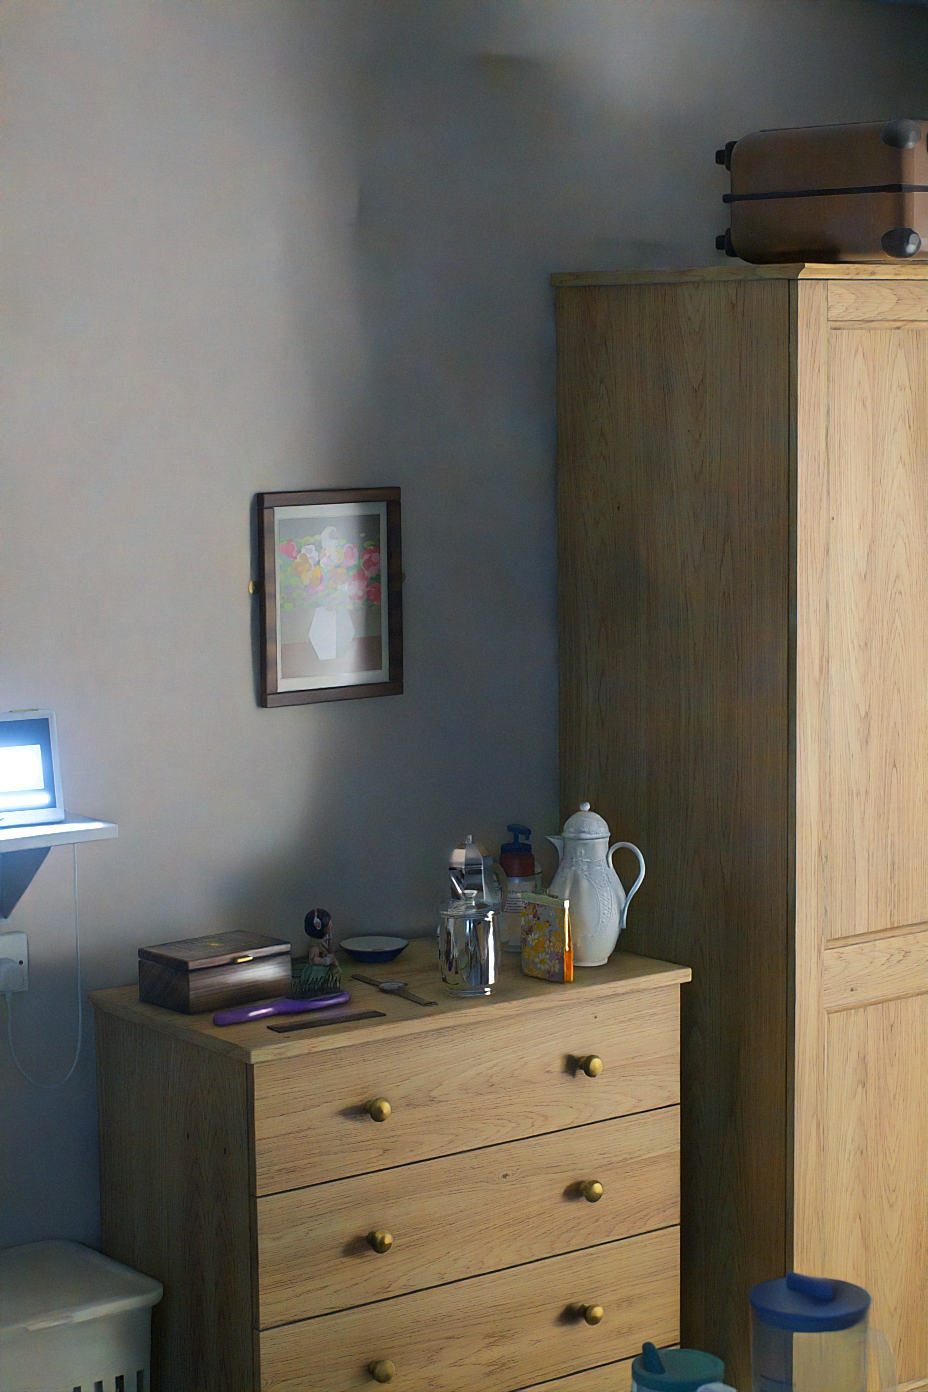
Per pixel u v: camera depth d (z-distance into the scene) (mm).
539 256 4640
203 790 4353
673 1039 4363
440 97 4492
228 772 4377
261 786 4416
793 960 4324
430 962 4412
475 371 4585
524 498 4669
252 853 4418
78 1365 3920
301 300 4373
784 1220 4389
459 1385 4176
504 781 4702
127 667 4252
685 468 4423
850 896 4389
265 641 4374
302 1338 3997
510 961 4412
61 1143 4262
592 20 4658
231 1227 3985
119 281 4180
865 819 4392
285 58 4313
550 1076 4222
